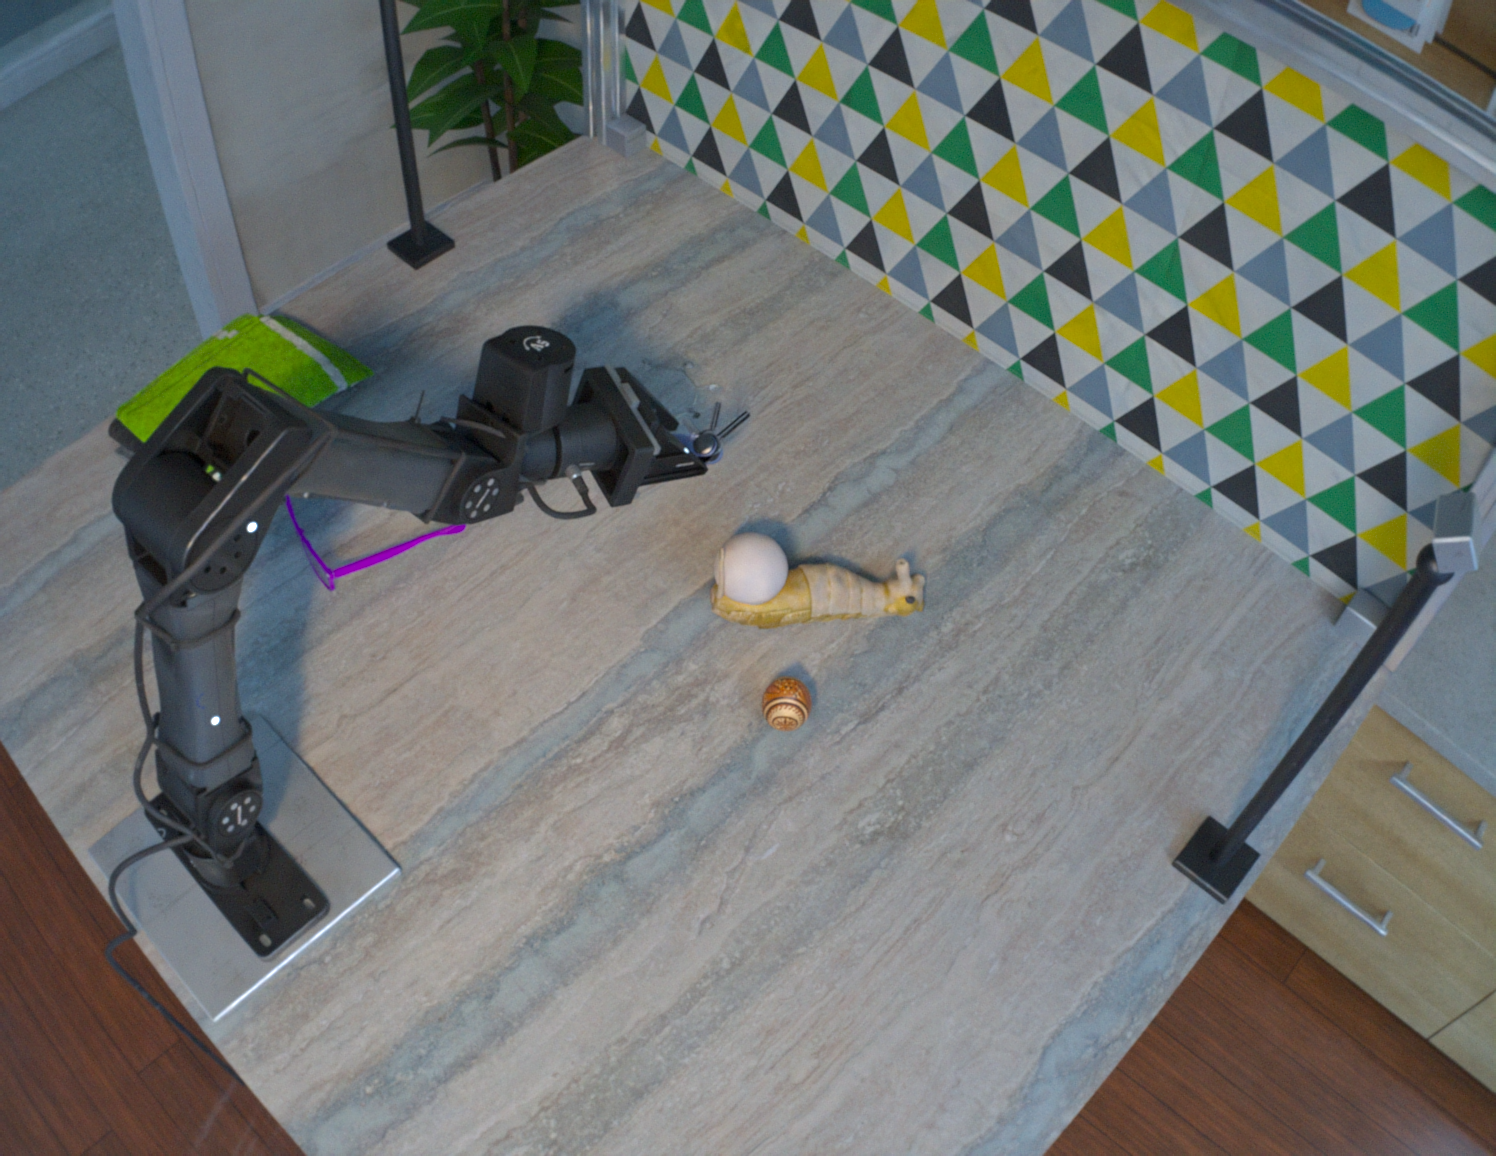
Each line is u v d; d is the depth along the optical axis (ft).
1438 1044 5.584
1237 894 3.517
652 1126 3.053
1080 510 4.341
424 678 3.793
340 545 4.065
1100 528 4.299
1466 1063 5.489
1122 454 4.510
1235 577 4.211
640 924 3.383
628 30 5.042
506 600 3.980
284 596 3.933
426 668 3.814
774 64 4.601
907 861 3.540
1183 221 3.776
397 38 4.168
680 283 4.897
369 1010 3.174
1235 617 4.111
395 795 3.557
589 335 4.699
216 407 2.583
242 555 2.551
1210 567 4.230
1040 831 3.616
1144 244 3.938
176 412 2.527
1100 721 3.846
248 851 3.211
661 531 4.177
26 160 9.669
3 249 8.937
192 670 2.689
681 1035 3.205
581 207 5.149
